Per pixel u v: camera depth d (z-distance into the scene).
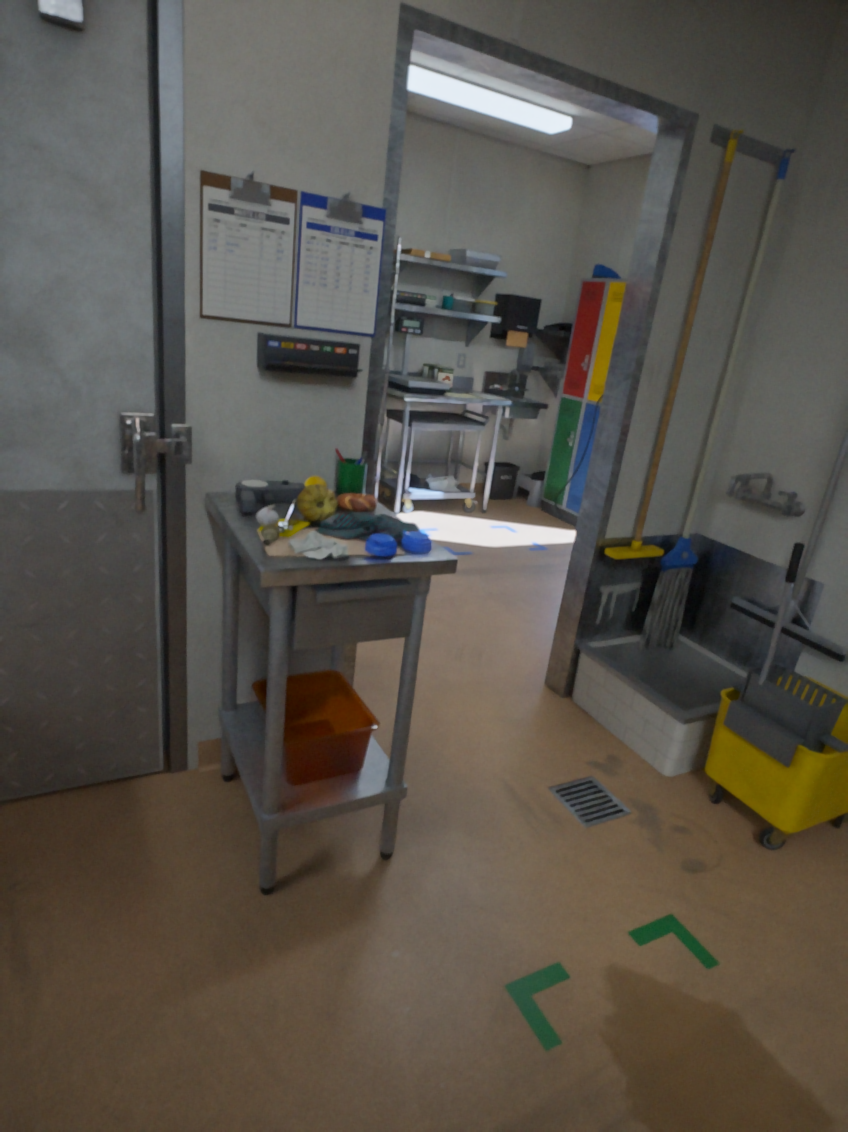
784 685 2.106
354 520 1.600
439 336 5.281
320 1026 1.392
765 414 2.504
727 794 2.301
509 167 5.048
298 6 1.503
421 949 1.591
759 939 1.739
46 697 1.797
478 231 5.117
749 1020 1.521
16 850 1.718
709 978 1.611
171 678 1.946
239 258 1.626
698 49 1.997
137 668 1.885
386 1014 1.433
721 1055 1.437
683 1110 1.323
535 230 5.332
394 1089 1.296
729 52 2.049
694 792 2.289
